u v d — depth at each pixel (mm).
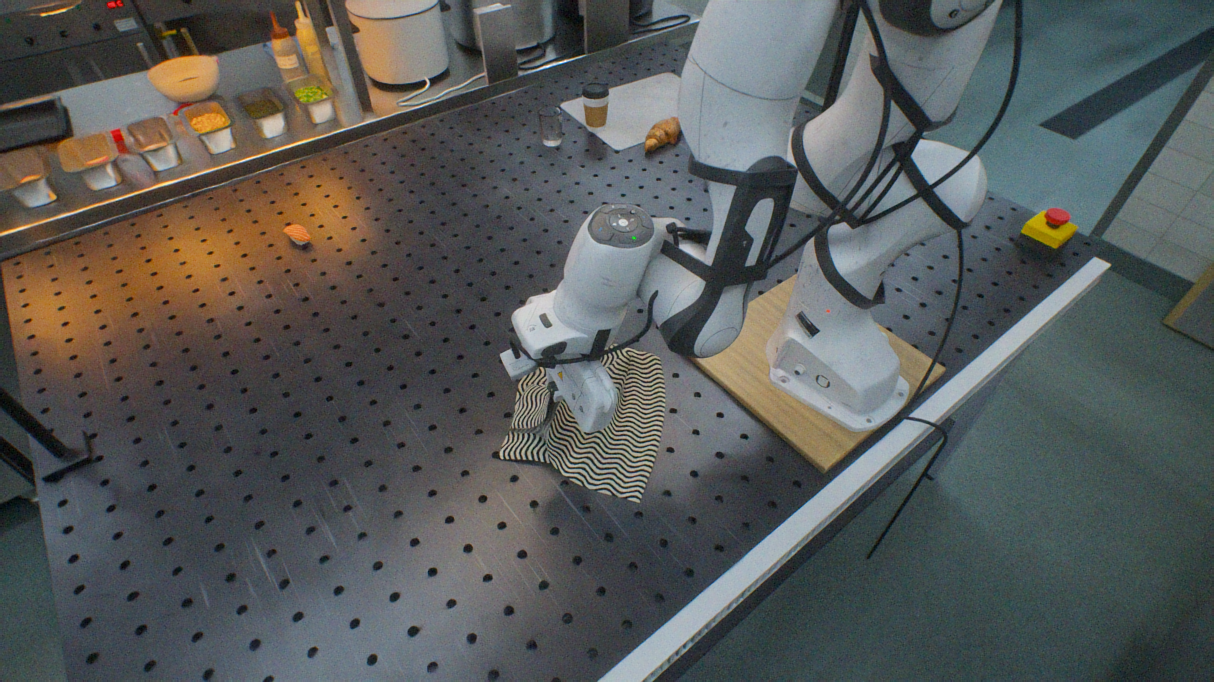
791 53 518
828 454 900
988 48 4002
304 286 1181
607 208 685
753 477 891
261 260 1236
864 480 890
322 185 1419
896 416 963
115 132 1574
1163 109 3422
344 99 1730
